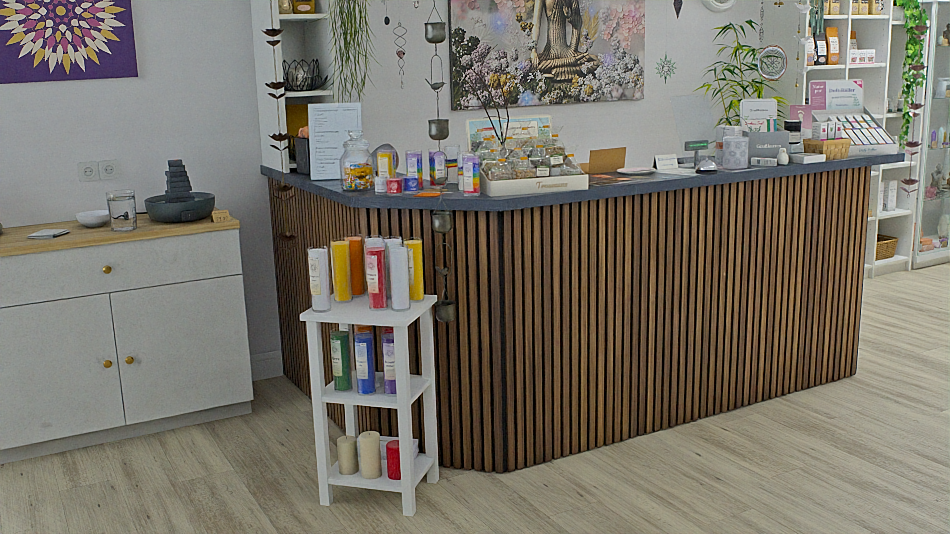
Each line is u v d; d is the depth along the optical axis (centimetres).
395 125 450.9
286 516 311.1
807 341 402.7
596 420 354.4
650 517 303.7
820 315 403.5
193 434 380.2
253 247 428.7
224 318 381.5
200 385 382.1
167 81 395.9
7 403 346.8
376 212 327.6
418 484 331.7
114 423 367.9
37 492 331.5
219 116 409.5
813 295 400.3
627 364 355.1
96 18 375.2
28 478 342.9
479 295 324.6
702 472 334.2
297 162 388.5
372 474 314.1
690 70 532.0
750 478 328.2
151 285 364.6
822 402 394.3
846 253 404.0
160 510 316.9
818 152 386.1
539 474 336.8
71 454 363.2
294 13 393.7
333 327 370.9
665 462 343.2
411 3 442.5
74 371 356.6
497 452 335.6
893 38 595.0
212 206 383.1
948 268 612.8
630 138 520.7
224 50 404.9
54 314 349.0
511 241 320.3
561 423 346.7
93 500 324.9
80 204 388.6
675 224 353.3
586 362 345.2
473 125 342.2
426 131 459.5
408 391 300.1
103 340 359.7
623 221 342.1
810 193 385.6
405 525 303.3
